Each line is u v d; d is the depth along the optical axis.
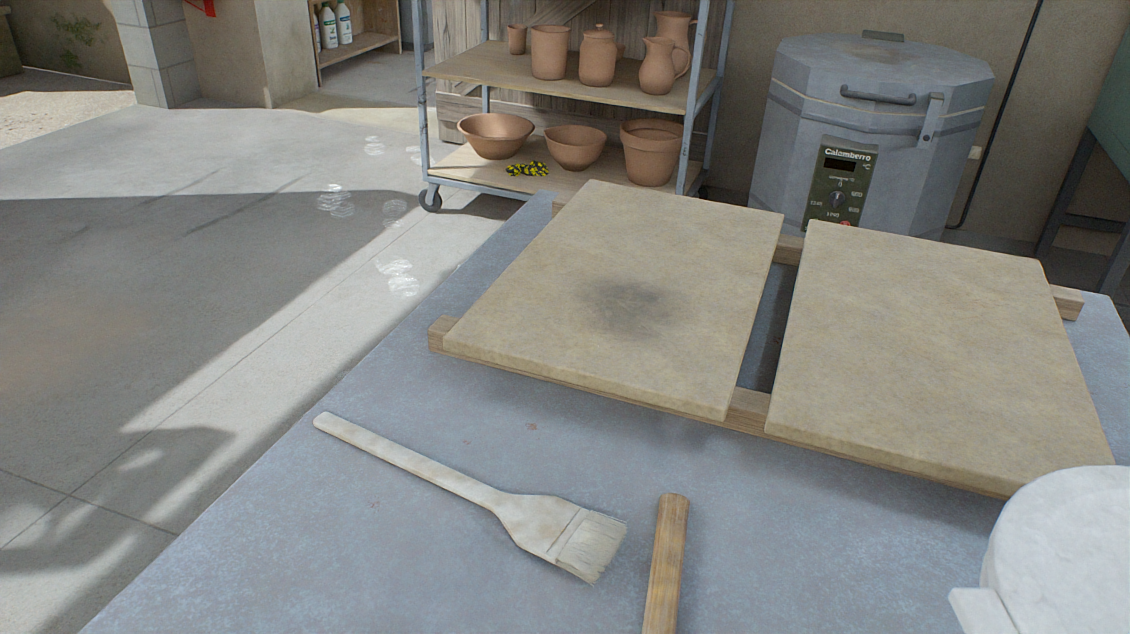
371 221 2.870
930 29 2.738
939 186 2.270
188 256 2.578
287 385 2.012
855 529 0.543
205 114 3.820
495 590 0.486
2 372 2.004
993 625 0.285
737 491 0.570
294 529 0.520
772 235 0.857
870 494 0.573
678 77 2.731
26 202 2.875
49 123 3.626
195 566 0.491
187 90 3.951
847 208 2.201
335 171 3.268
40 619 1.398
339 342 2.189
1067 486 0.348
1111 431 0.650
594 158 2.853
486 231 2.841
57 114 3.738
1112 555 0.318
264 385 2.007
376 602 0.474
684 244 0.828
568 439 0.611
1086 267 2.811
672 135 2.847
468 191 3.150
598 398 0.657
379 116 3.910
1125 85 2.366
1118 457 0.622
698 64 2.317
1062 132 2.755
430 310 0.765
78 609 1.419
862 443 0.563
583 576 0.490
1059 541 0.323
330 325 2.262
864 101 2.107
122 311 2.275
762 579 0.502
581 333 0.670
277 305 2.342
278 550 0.505
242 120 3.769
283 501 0.541
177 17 3.793
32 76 4.250
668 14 2.711
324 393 1.990
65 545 1.542
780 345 0.740
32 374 2.003
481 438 0.607
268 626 0.457
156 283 2.420
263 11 3.725
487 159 2.969
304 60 4.089
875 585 0.502
